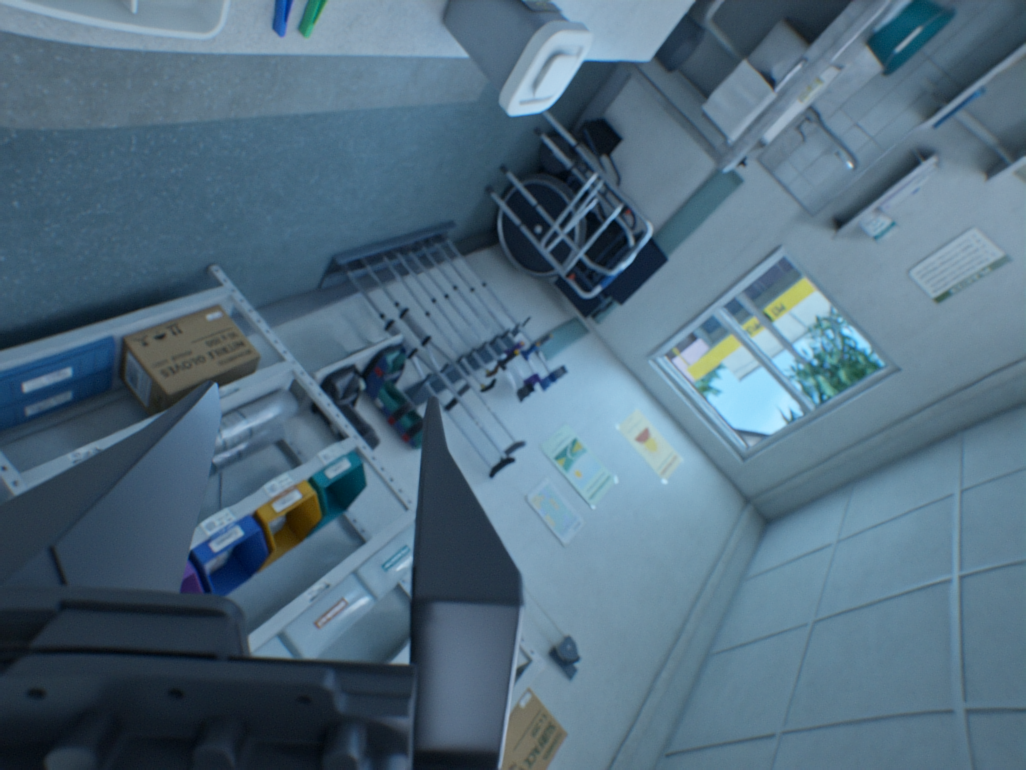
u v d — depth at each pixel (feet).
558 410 11.211
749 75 7.872
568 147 11.044
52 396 6.208
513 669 0.395
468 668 0.393
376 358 8.503
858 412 10.822
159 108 5.028
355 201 8.363
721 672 9.142
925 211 9.131
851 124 9.221
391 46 2.342
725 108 8.187
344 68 6.158
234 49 1.864
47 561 0.378
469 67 7.683
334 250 9.057
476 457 9.564
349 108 6.715
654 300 12.172
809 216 10.037
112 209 5.536
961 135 8.606
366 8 2.099
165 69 4.787
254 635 5.354
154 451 0.479
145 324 6.487
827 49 7.510
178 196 5.985
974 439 9.492
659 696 8.823
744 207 10.552
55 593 0.344
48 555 0.378
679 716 8.913
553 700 8.019
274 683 0.309
